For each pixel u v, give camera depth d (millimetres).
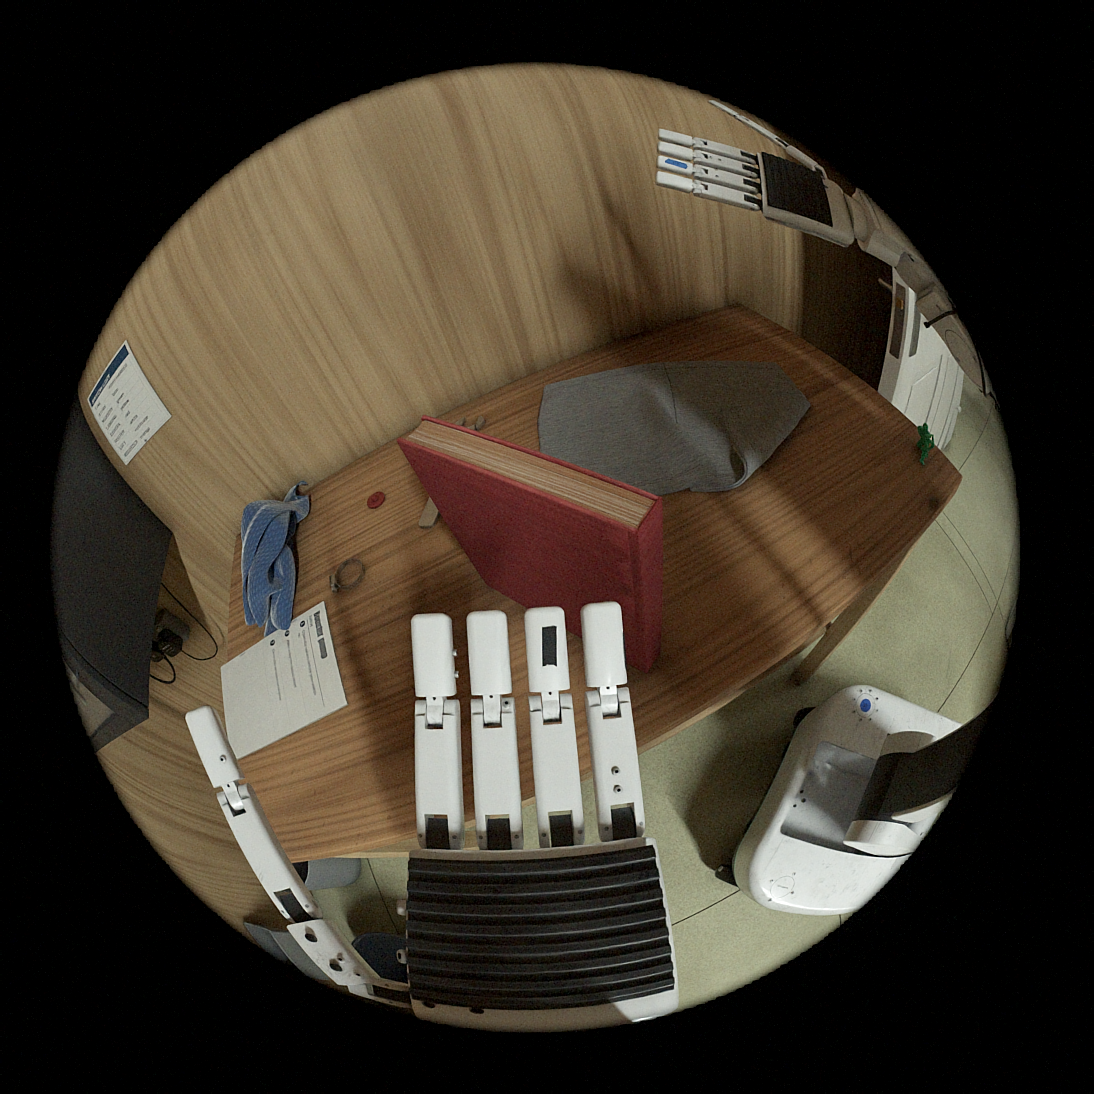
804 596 364
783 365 563
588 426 564
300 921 77
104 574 359
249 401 512
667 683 357
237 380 480
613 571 250
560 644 146
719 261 622
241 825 95
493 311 579
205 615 739
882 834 333
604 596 288
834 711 672
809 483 433
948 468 380
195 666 824
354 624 475
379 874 990
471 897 92
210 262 330
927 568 1079
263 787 372
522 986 64
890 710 620
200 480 550
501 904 90
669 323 692
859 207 153
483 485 267
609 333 677
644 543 215
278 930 547
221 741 110
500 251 510
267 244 363
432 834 117
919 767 327
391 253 455
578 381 630
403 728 389
